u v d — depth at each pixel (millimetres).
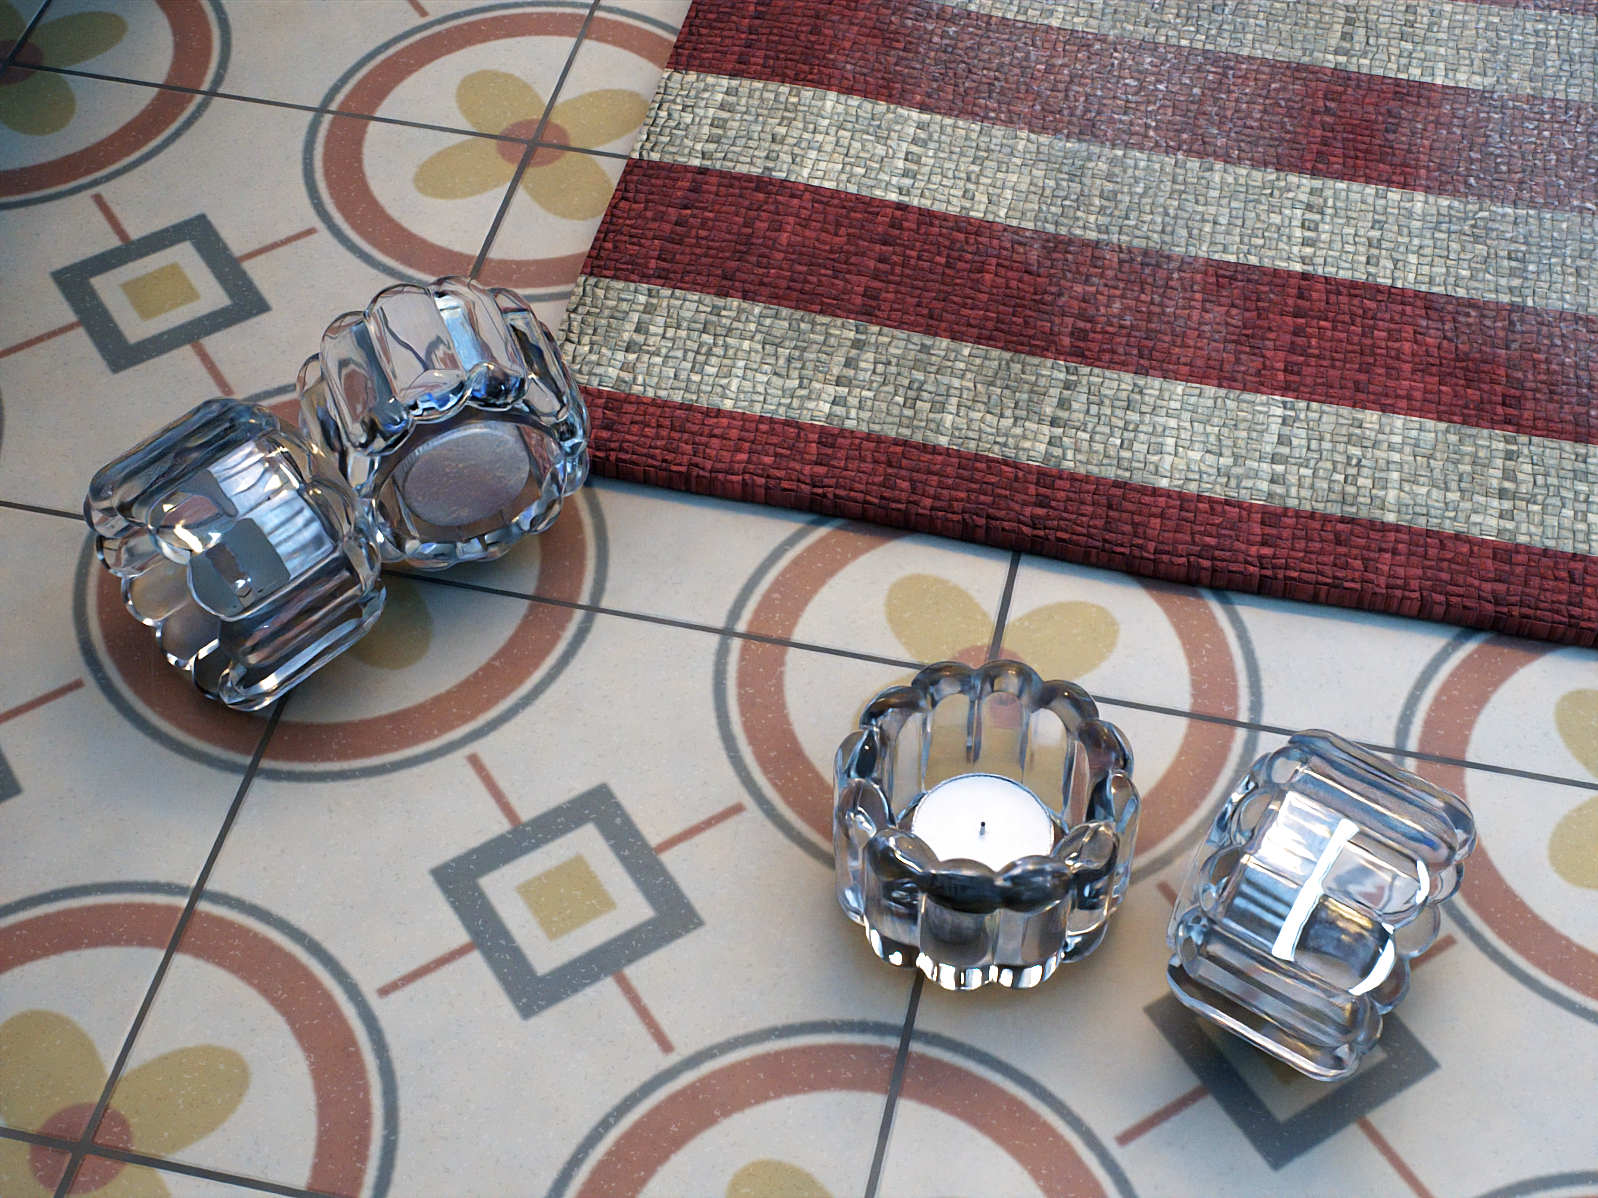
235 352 839
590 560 783
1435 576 769
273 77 928
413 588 775
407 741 738
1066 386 822
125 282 859
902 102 912
